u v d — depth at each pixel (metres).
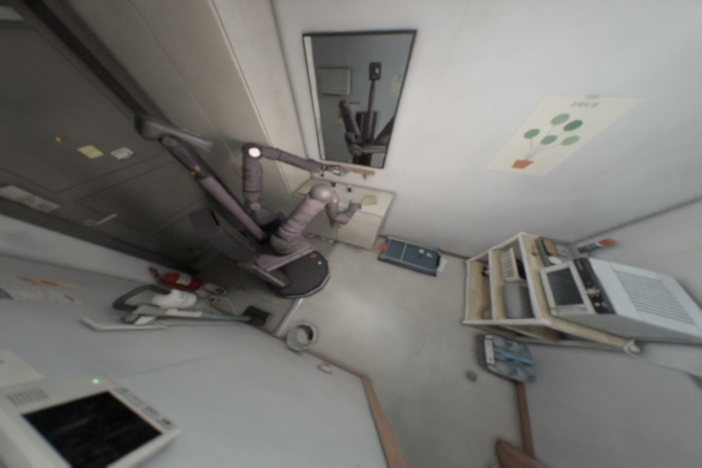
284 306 1.645
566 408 0.960
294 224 0.719
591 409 0.875
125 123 1.142
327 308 1.627
